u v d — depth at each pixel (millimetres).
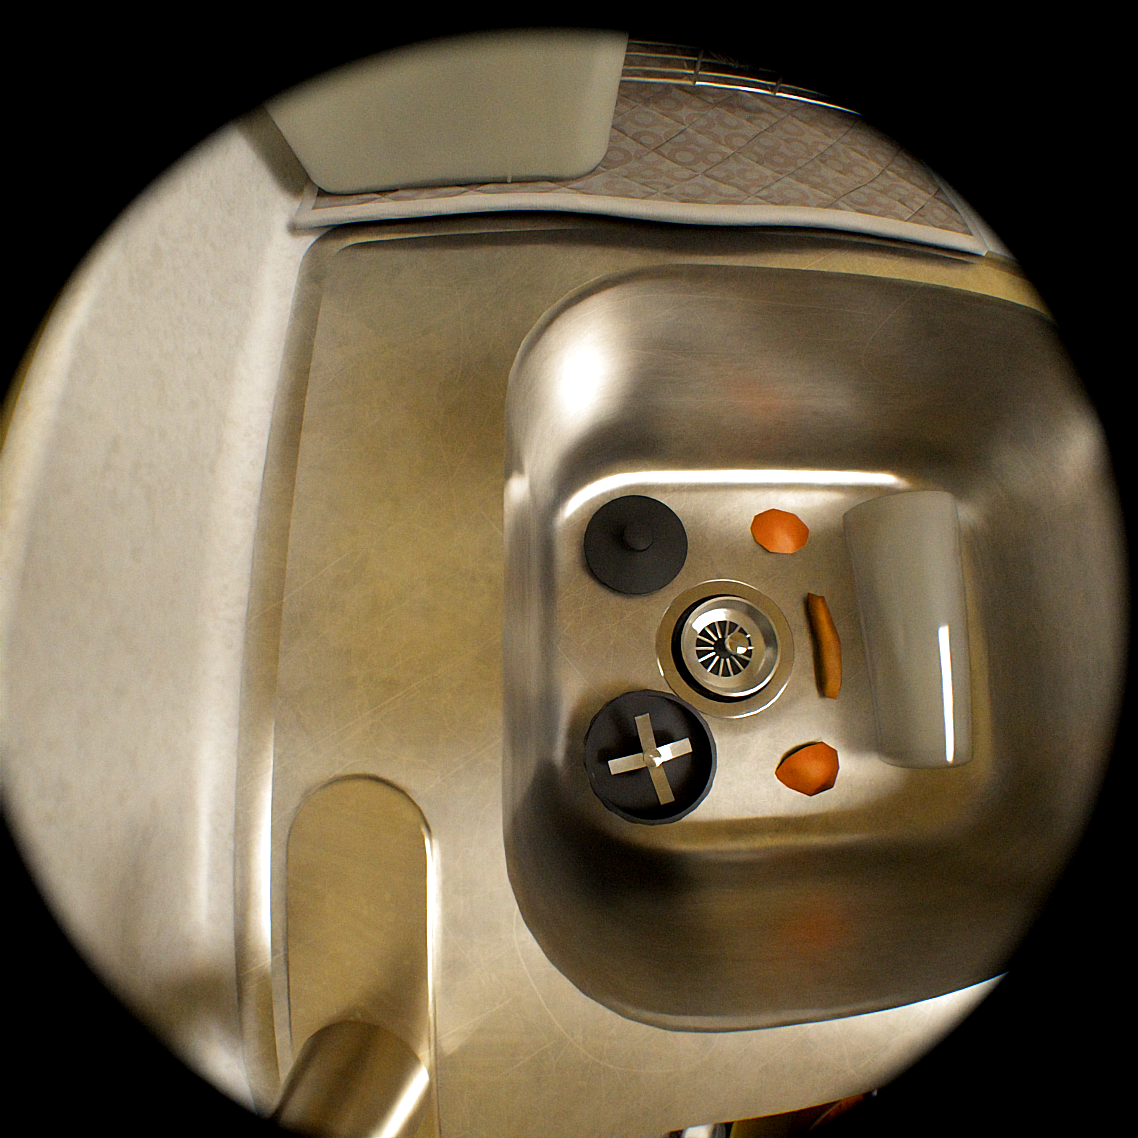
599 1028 184
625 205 236
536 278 247
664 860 368
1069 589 311
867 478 430
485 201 239
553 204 240
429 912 189
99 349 149
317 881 191
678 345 304
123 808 162
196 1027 178
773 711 401
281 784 204
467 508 225
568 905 246
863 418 374
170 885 181
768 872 347
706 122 265
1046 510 329
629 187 245
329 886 191
